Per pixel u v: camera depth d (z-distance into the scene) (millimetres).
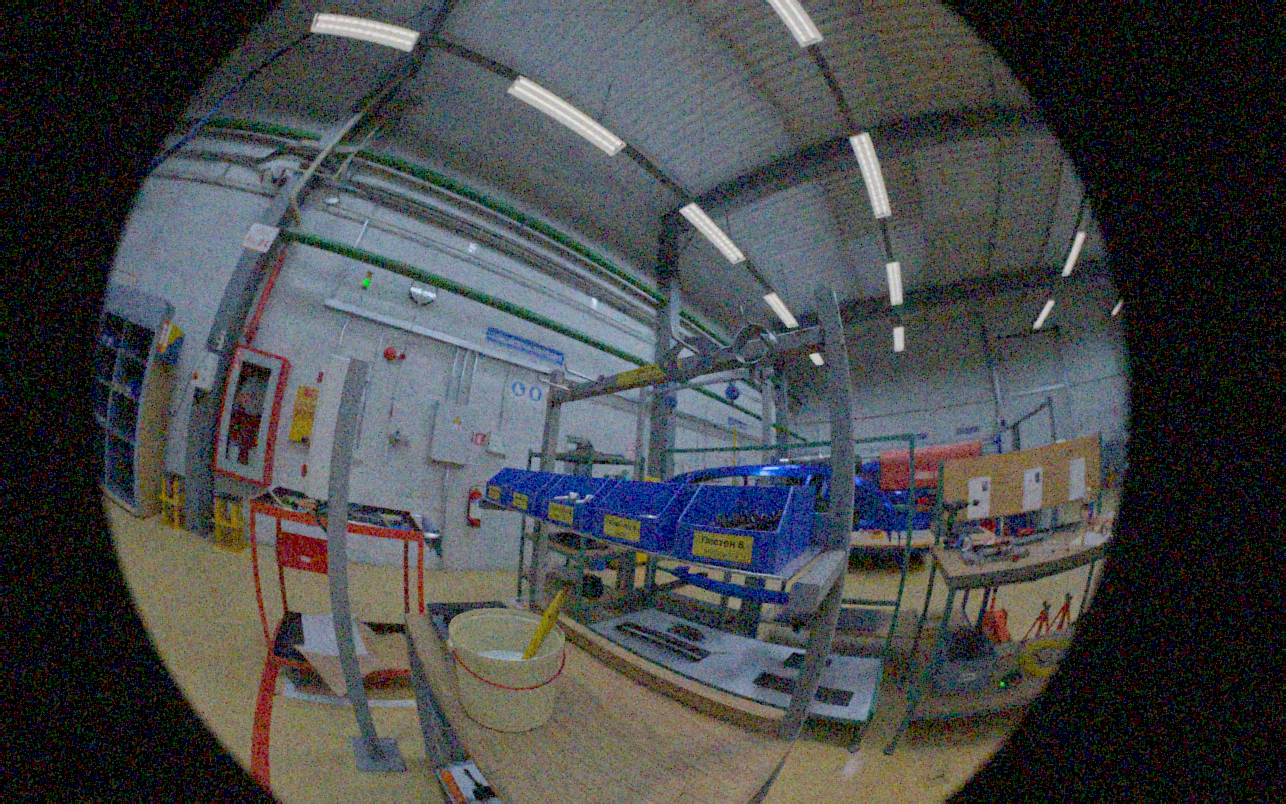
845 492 308
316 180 1992
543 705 294
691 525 290
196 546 749
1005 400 4837
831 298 363
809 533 318
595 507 399
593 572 3797
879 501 1084
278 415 1893
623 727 300
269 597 987
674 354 493
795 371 11648
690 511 318
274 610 909
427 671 347
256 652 498
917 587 2060
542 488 520
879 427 8681
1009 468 711
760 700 937
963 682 339
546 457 805
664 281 5832
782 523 237
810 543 324
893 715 581
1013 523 1582
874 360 9173
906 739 372
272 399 1764
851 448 316
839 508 309
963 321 6355
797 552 276
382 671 841
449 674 360
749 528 272
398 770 399
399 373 2828
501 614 420
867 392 9242
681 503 350
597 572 3814
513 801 134
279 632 665
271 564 1372
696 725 298
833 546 301
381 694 801
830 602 279
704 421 6387
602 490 440
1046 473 480
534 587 727
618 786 179
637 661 467
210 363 1147
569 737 269
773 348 368
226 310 1304
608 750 247
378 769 353
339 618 560
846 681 882
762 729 258
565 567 2538
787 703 860
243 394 1536
